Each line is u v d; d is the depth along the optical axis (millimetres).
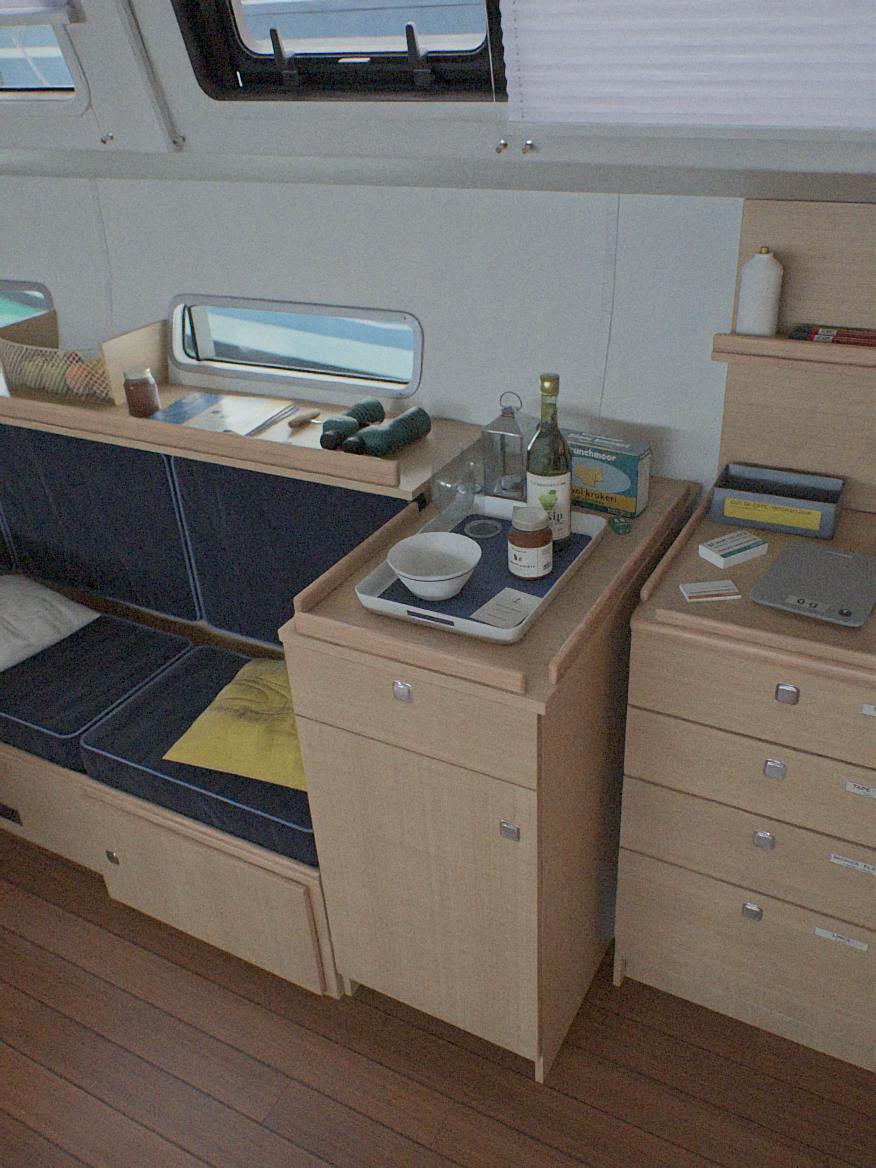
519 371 2007
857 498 1745
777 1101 1745
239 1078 1839
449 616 1454
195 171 1863
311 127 1513
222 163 1723
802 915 1623
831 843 1525
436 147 1455
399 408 2167
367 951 1838
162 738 2029
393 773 1550
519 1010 1692
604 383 1928
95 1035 1934
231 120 1560
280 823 1818
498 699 1357
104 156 1775
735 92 1220
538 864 1492
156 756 1984
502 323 2001
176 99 1573
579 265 1883
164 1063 1874
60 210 2430
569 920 1723
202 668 2242
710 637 1439
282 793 1867
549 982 1690
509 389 2026
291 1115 1771
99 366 2443
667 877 1731
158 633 2392
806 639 1378
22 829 2317
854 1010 1667
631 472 1728
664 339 1853
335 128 1498
